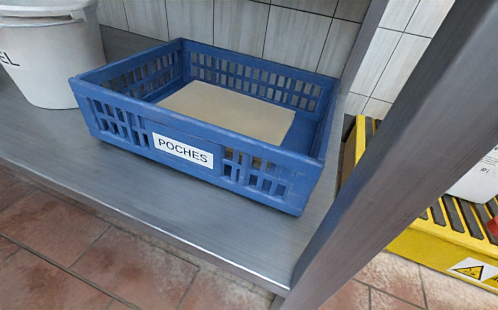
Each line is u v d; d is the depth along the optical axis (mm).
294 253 311
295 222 348
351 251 186
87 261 474
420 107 107
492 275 485
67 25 401
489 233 469
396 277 530
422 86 110
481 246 454
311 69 791
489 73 90
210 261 310
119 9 923
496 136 102
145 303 433
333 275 217
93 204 344
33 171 359
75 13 395
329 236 187
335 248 191
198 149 332
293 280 275
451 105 101
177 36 901
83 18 404
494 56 87
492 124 100
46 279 442
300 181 296
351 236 175
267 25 759
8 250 471
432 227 474
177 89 581
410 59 673
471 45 87
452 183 122
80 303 420
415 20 618
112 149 415
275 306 353
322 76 485
